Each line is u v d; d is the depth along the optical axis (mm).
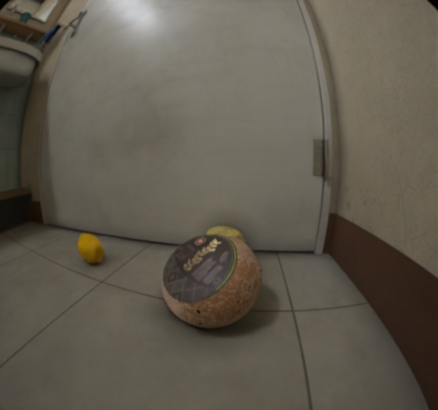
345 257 320
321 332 177
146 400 91
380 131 195
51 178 518
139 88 399
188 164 424
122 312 215
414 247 131
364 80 197
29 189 566
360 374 94
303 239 417
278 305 246
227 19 314
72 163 484
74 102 437
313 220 403
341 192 361
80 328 161
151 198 457
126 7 321
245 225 433
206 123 397
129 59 381
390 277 168
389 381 64
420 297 99
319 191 387
